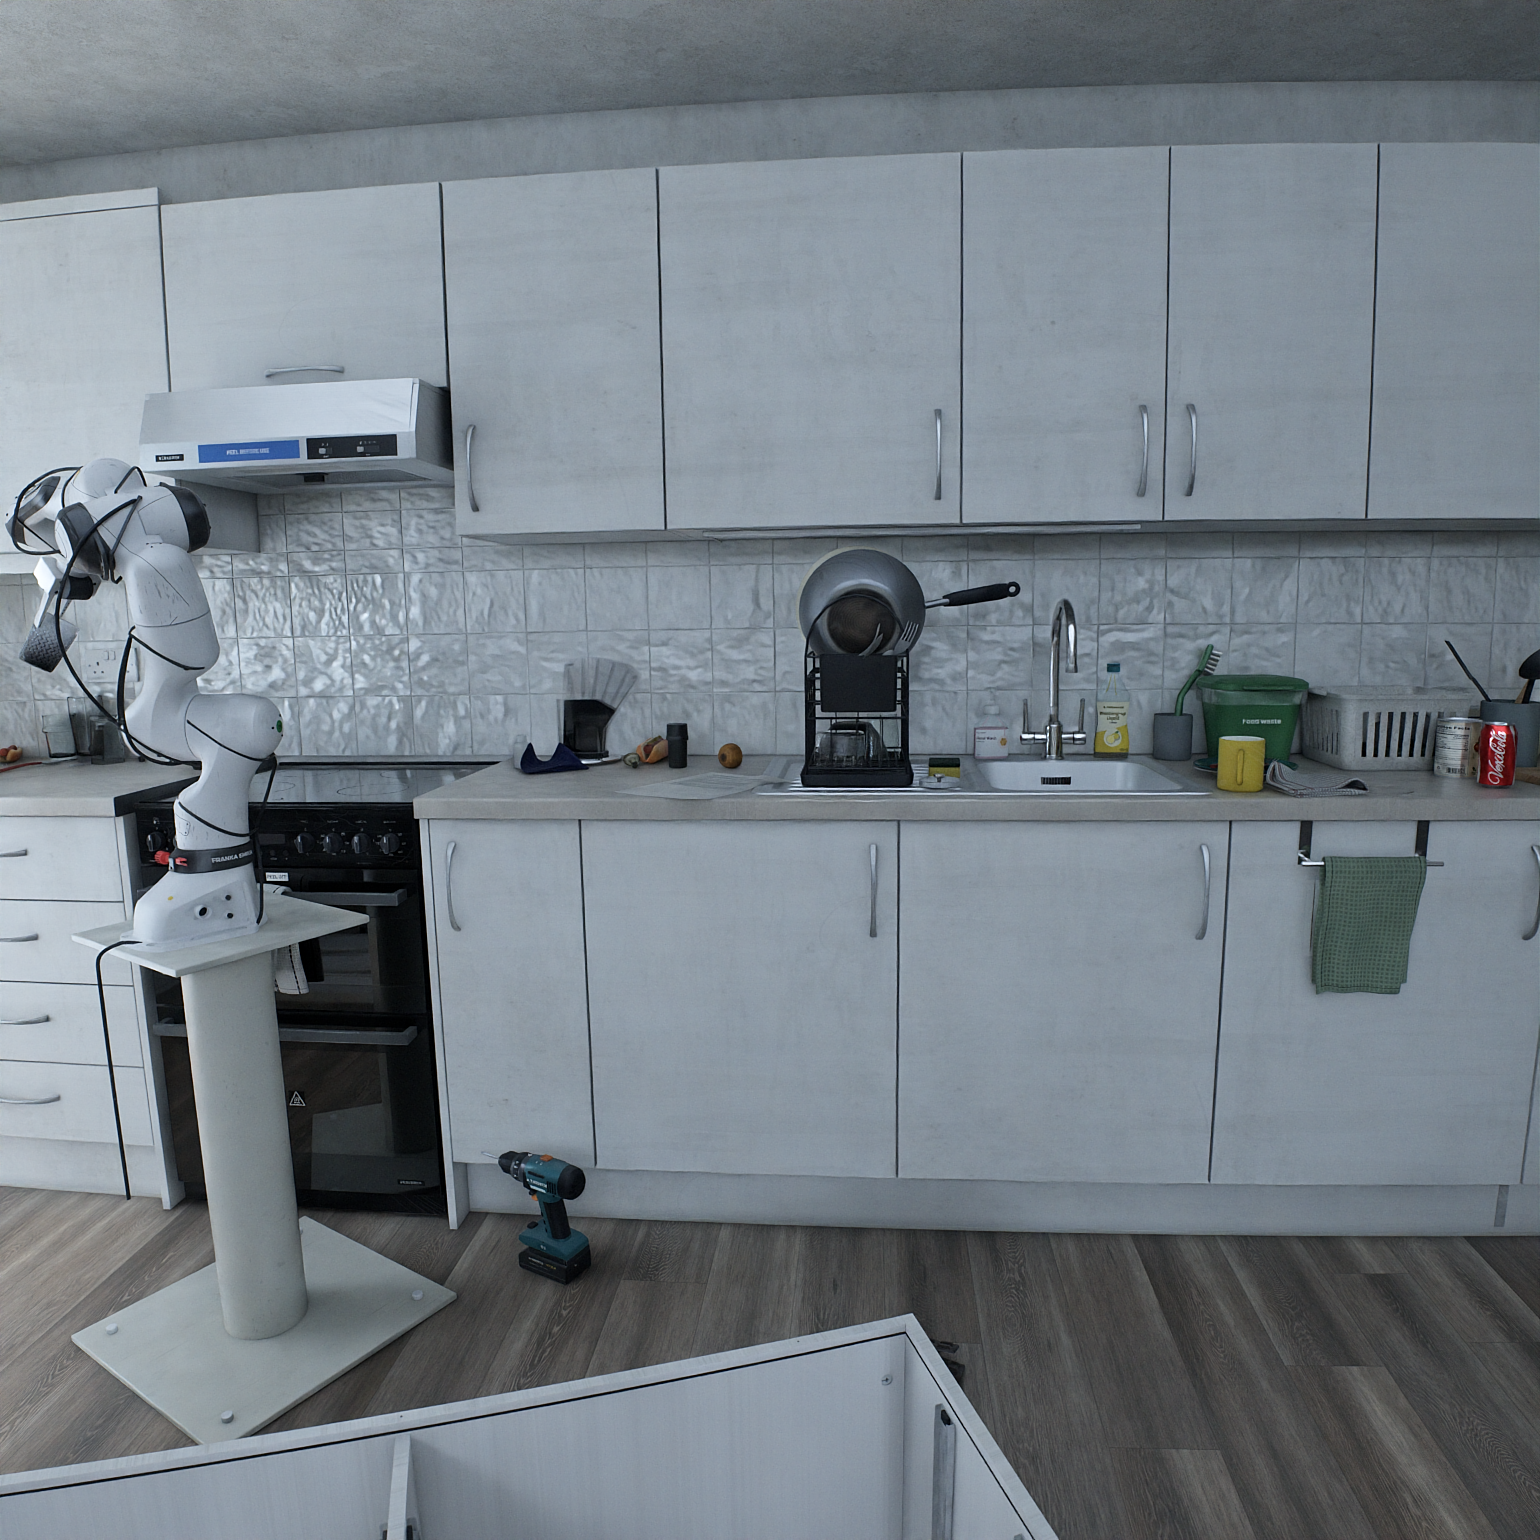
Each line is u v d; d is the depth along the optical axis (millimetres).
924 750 2497
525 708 2566
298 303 2161
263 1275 1773
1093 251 2014
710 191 2059
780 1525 1251
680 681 2523
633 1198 2178
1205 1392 1649
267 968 1757
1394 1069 1931
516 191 2091
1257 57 2121
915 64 2167
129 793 2100
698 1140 2071
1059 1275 1968
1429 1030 1914
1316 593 2367
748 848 1976
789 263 2067
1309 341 2003
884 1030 2005
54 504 1680
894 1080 2018
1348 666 2384
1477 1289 1870
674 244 2080
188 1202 2241
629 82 2227
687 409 2125
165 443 2086
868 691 1993
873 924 1946
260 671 2611
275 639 2596
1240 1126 1972
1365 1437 1536
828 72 2199
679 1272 2001
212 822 1670
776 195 2050
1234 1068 1957
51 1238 2094
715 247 2074
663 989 2031
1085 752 2464
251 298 2168
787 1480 1244
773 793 1987
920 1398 1222
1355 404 2012
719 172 2052
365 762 2601
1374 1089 1939
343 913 1806
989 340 2056
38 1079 2187
